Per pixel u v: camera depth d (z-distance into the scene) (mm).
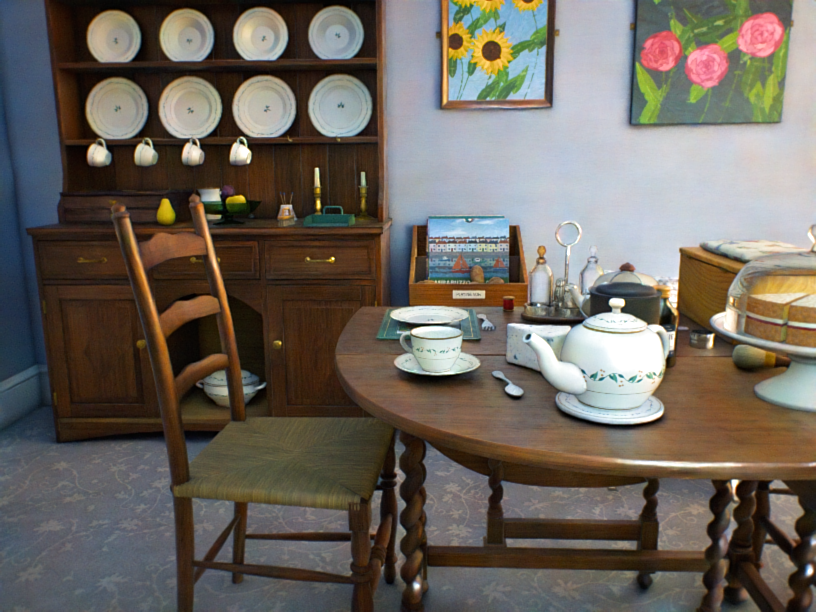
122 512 2203
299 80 2833
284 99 2831
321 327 2602
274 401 2674
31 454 2655
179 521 1402
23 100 2947
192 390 3008
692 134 2838
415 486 1385
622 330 910
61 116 2744
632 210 2914
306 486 1367
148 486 2381
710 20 2722
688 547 1977
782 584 1801
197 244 1612
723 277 1353
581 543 2003
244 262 2566
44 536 2063
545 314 1520
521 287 2564
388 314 1585
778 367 1148
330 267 2554
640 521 1756
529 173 2904
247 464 1488
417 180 2933
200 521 2144
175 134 2850
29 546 2010
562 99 2836
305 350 2626
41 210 3042
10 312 2999
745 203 2885
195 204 1622
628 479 1765
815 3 2713
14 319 3027
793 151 2832
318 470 1459
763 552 1949
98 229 2558
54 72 2709
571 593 1770
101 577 1855
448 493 2314
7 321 2979
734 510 1680
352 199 2923
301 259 2553
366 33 2782
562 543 2003
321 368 2638
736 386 1073
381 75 2649
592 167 2886
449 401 1015
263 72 2833
